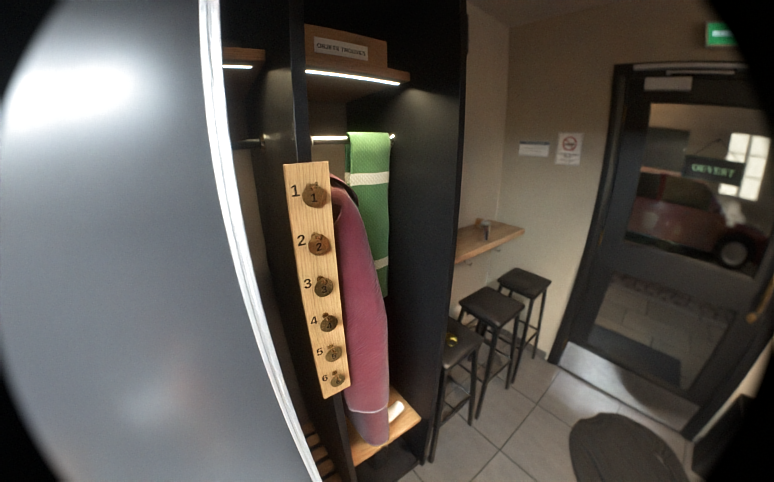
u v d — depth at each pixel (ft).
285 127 1.336
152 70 0.606
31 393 0.536
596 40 3.515
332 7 1.853
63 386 0.616
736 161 2.308
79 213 0.585
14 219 0.460
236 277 0.962
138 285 0.746
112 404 0.743
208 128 0.762
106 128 0.577
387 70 2.012
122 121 0.600
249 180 2.795
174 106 0.679
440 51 1.825
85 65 0.486
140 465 0.845
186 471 1.002
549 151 4.883
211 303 0.925
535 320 5.952
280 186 1.702
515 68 4.967
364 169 2.433
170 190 0.744
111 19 0.484
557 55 4.173
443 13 1.691
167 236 0.774
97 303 0.668
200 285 0.883
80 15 0.427
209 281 0.901
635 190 3.701
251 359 1.092
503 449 3.877
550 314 5.583
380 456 3.446
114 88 0.558
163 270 0.790
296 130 1.209
